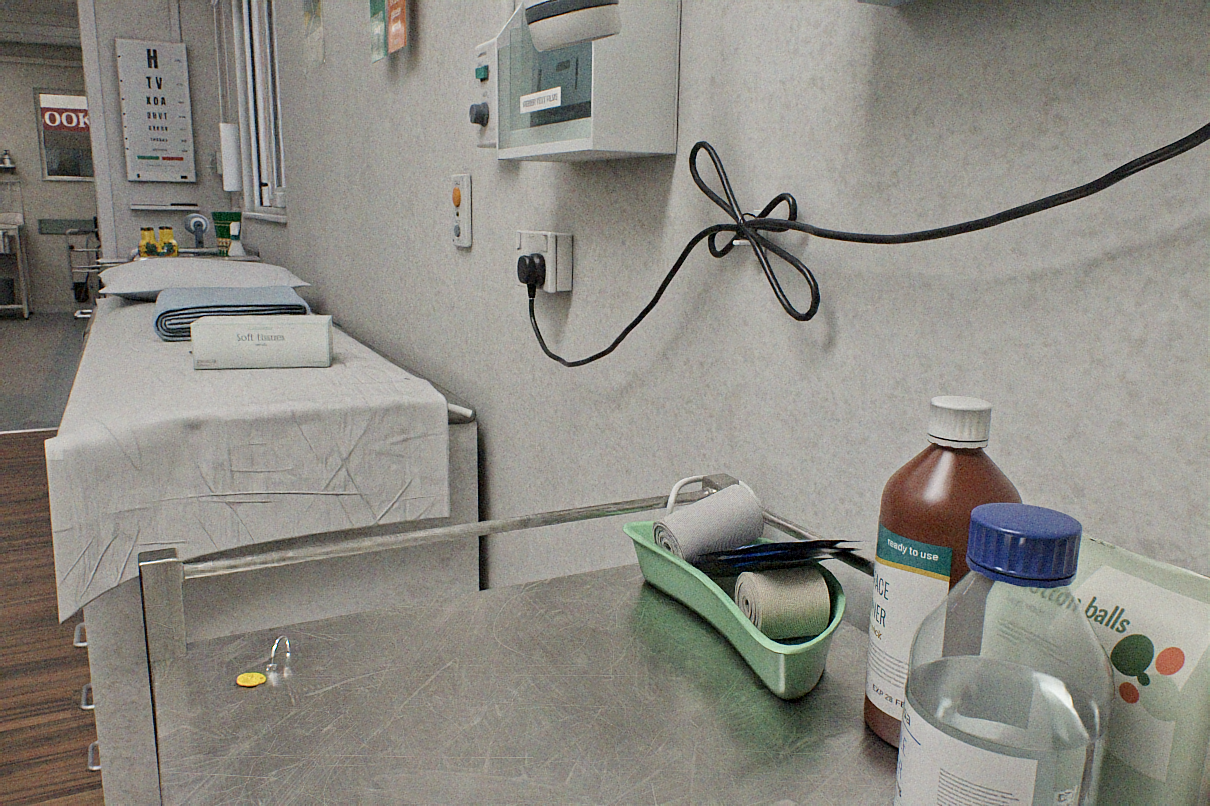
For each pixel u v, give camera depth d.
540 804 0.485
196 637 1.368
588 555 1.211
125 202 4.611
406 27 1.751
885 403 0.705
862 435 0.730
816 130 0.749
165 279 2.463
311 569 1.426
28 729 2.054
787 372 0.808
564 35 0.731
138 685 1.345
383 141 1.971
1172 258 0.502
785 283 0.801
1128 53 0.515
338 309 2.551
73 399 1.479
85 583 1.215
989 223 0.559
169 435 1.250
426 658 0.639
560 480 1.273
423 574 1.512
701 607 0.698
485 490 1.561
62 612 1.206
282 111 3.126
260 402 1.347
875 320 0.707
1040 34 0.562
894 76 0.670
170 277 2.473
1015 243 0.590
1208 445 0.493
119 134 4.542
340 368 1.557
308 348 1.551
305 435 1.336
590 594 0.749
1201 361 0.493
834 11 0.719
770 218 0.759
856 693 0.602
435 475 1.429
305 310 1.925
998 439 0.614
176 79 4.560
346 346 1.807
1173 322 0.504
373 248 2.130
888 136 0.680
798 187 0.775
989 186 0.604
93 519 1.209
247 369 1.538
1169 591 0.423
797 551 0.642
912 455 0.684
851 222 0.722
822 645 0.591
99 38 4.428
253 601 1.396
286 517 1.343
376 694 0.591
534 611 0.716
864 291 0.715
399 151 1.866
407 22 1.743
